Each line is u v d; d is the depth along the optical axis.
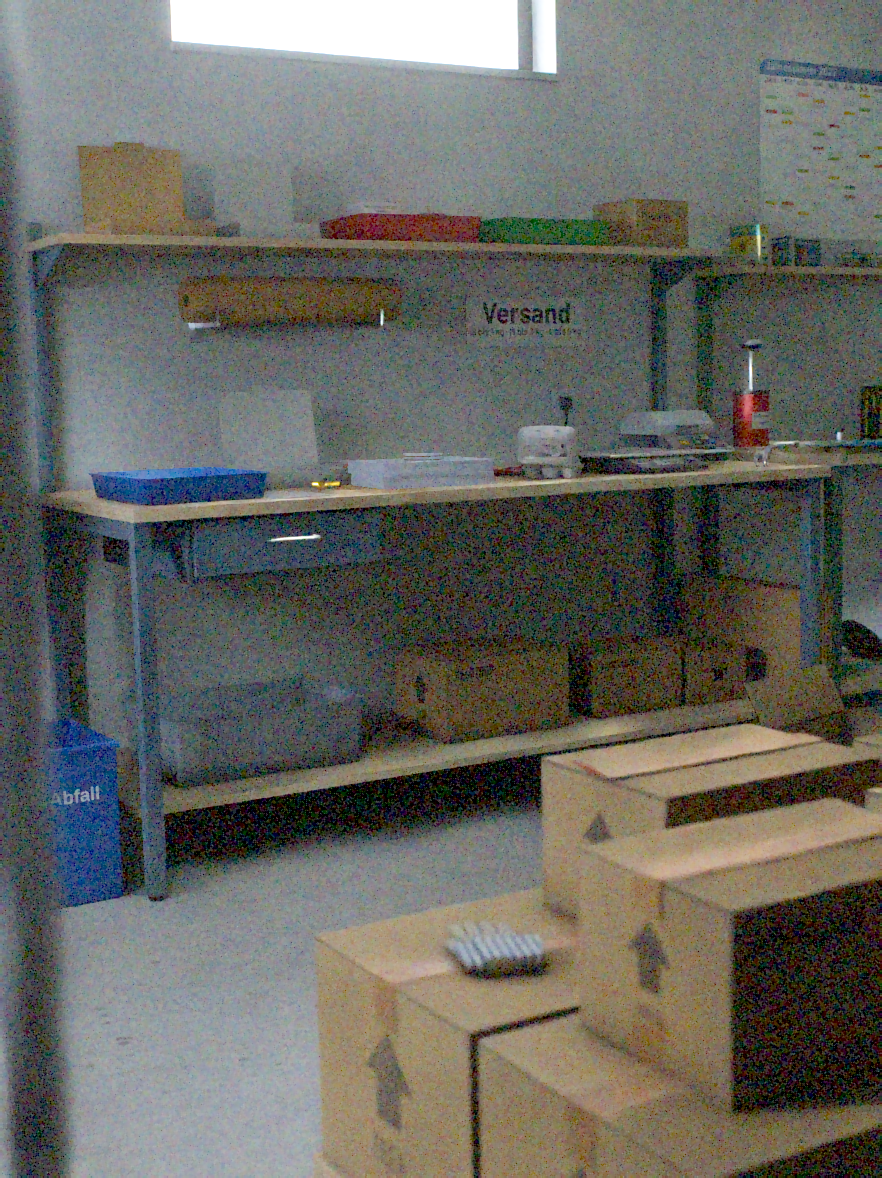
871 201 5.472
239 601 4.463
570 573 5.003
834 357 5.458
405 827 4.211
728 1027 1.547
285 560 3.727
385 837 4.123
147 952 3.324
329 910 3.564
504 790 4.563
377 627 4.685
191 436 4.348
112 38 4.137
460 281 4.713
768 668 4.817
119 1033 2.909
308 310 4.328
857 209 5.444
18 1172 0.663
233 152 4.330
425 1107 1.864
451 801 4.458
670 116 5.029
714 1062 1.569
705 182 5.120
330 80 4.449
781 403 5.361
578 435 4.970
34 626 0.619
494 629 4.885
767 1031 1.566
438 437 4.726
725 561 5.306
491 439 4.816
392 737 4.350
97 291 4.182
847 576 5.582
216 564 3.643
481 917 2.142
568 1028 1.769
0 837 0.629
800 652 4.587
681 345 5.133
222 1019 2.964
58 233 4.117
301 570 3.770
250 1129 2.522
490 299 4.762
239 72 4.316
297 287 4.305
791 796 2.049
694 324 5.151
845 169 5.401
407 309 4.635
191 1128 2.529
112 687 4.304
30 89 4.047
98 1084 2.696
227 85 4.303
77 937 3.423
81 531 4.222
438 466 3.983
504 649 4.384
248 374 4.412
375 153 4.538
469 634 4.842
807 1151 1.477
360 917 3.513
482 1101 1.746
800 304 5.362
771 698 4.296
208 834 4.186
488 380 4.792
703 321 5.117
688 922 1.588
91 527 3.803
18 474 0.609
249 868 3.885
